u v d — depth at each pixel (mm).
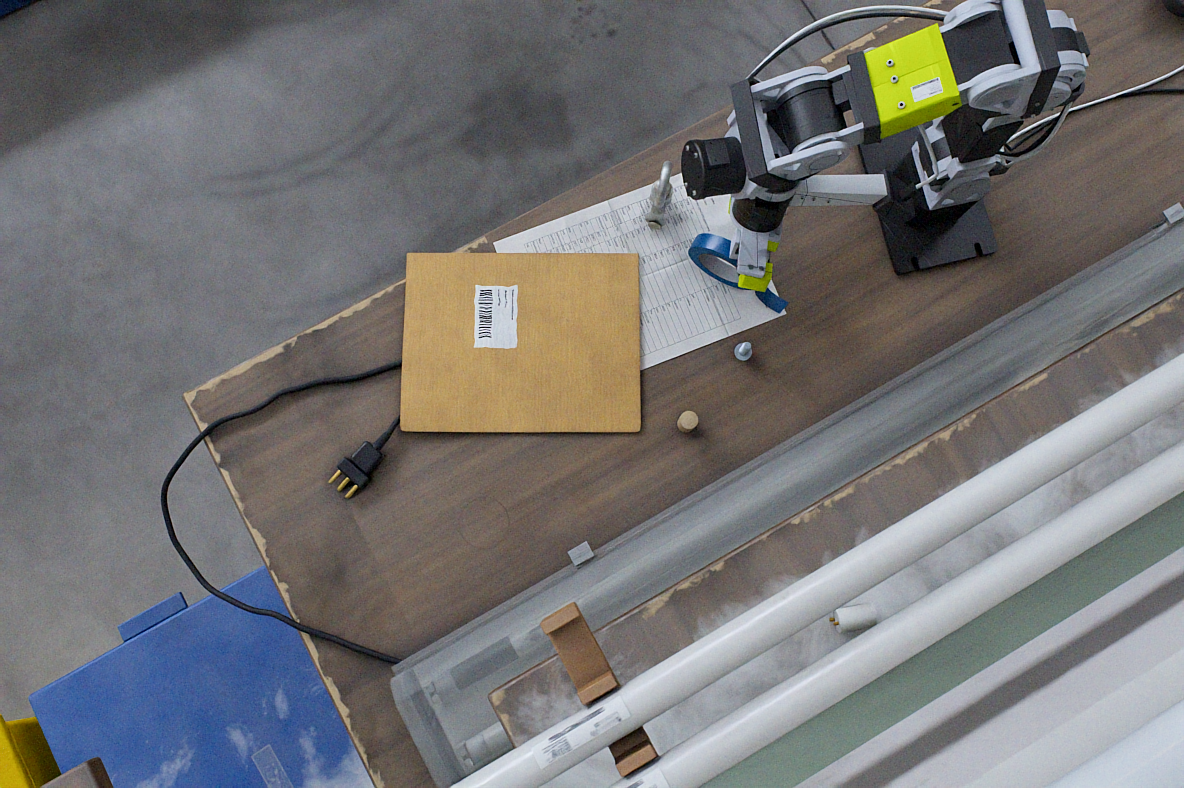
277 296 2061
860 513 854
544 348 1126
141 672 1349
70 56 2150
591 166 2125
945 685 699
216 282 2064
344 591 1078
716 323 1139
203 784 1325
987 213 1171
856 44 1207
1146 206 1176
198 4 2177
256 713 1342
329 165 2115
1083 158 1185
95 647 1926
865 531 851
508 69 2163
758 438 1117
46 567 1952
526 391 1117
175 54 2155
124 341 2037
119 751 1330
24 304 2048
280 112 2135
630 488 1104
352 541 1088
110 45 2156
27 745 1380
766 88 854
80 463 1991
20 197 2090
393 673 1063
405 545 1088
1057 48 809
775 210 950
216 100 2137
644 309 1141
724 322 1140
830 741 721
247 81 2147
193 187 2101
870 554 577
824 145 833
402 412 1102
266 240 2082
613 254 1148
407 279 1138
